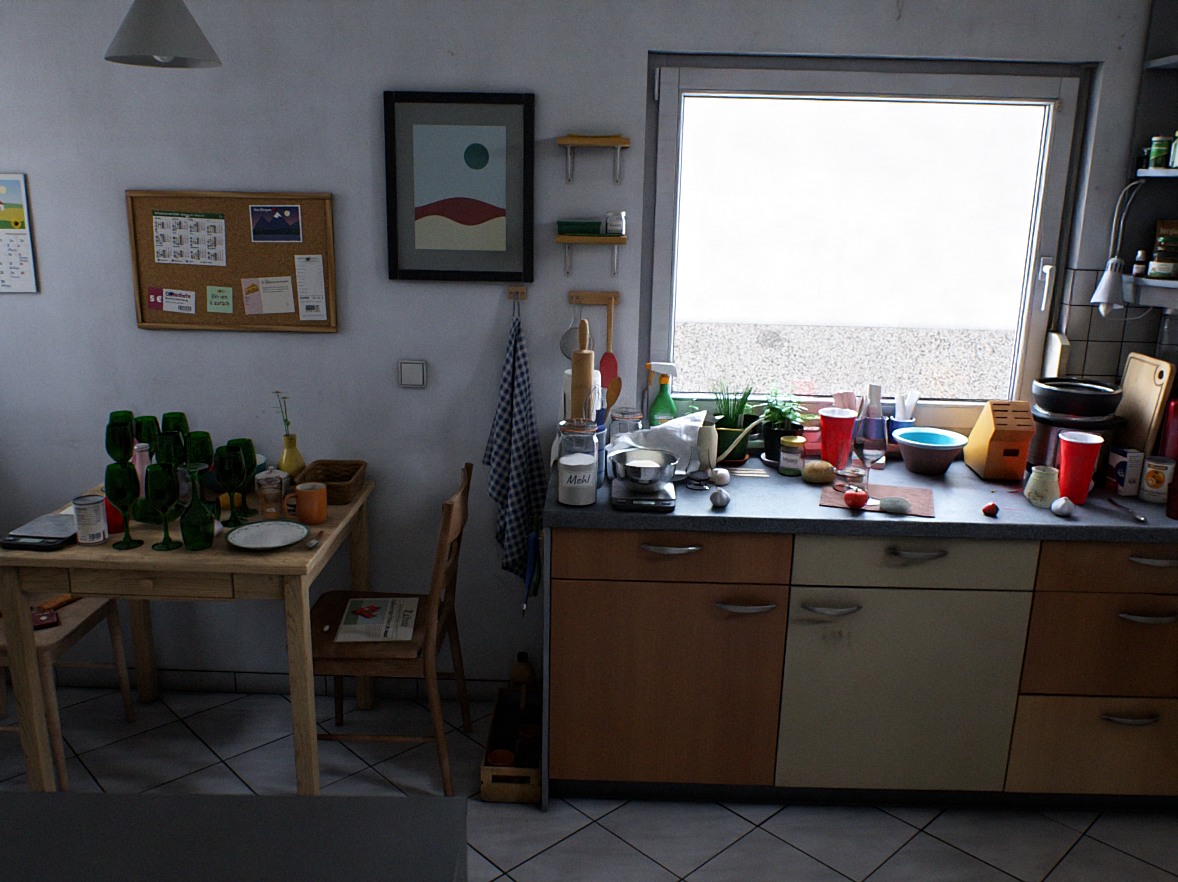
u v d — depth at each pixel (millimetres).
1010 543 2409
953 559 2422
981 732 2542
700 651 2501
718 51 2682
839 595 2453
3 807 1350
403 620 2718
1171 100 2661
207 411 2971
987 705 2522
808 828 2584
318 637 2617
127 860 1254
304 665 2406
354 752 2888
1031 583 2434
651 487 2456
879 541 2415
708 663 2509
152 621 3153
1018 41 2654
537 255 2831
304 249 2831
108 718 3033
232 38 2698
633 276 2839
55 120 2764
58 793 1385
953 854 2489
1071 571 2423
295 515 2586
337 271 2855
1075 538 2382
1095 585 2431
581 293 2844
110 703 3119
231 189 2802
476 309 2874
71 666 2962
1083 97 2726
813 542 2419
